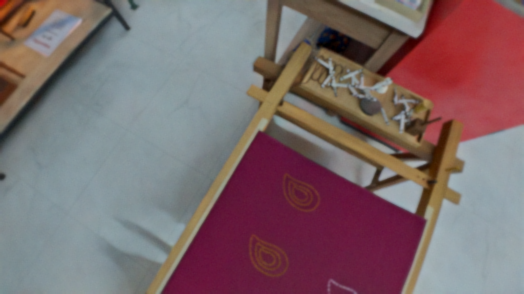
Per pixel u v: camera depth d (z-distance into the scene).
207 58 1.362
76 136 1.193
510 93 0.555
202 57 1.363
